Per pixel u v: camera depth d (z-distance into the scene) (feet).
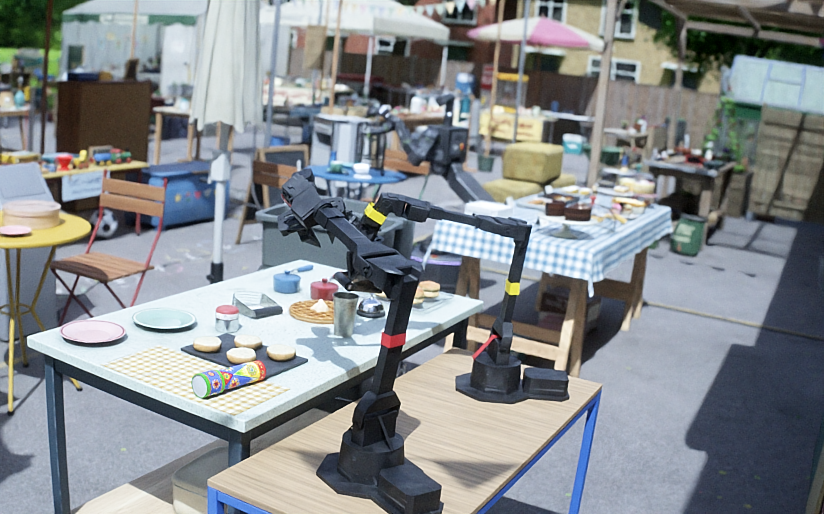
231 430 5.758
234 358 6.431
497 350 7.204
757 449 11.693
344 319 7.386
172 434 10.693
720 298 20.441
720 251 26.539
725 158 27.813
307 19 51.433
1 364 12.124
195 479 7.366
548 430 6.632
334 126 25.815
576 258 12.507
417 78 60.133
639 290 17.777
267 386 6.176
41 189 13.371
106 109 23.456
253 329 7.397
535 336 14.291
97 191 19.492
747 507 9.914
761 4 21.313
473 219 6.985
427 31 55.428
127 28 66.880
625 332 16.987
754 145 41.707
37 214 10.700
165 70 56.400
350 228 5.592
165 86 56.589
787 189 32.870
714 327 17.859
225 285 8.643
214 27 13.691
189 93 46.725
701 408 13.184
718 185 34.305
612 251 13.386
